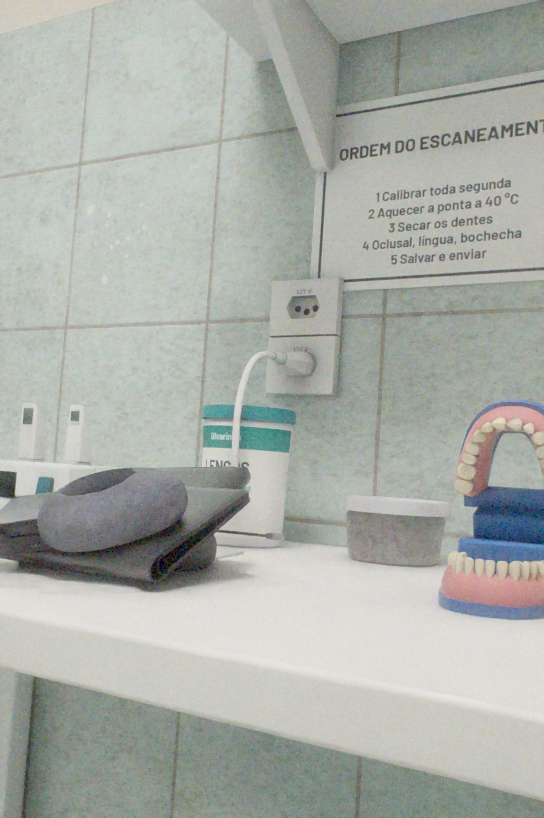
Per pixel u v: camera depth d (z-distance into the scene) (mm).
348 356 766
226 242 846
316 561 600
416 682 259
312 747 743
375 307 757
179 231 877
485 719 239
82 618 327
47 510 426
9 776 866
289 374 771
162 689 294
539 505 468
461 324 716
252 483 669
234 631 321
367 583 494
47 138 990
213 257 852
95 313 923
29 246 986
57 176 975
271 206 824
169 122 900
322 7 740
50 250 968
